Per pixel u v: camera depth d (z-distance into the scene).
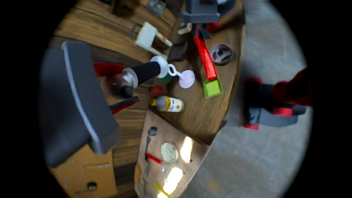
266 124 0.584
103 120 0.053
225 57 0.343
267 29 0.545
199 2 0.120
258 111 0.646
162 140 0.604
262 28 0.597
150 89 0.578
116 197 0.782
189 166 0.432
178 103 0.452
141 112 0.747
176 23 0.613
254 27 0.683
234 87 0.837
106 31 0.332
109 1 0.212
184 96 0.502
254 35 0.714
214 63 0.370
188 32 0.511
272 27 0.476
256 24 0.646
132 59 0.534
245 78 0.883
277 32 0.444
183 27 0.482
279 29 0.404
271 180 0.457
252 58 0.794
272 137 0.594
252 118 0.661
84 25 0.220
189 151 0.446
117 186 0.756
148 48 0.452
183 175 0.451
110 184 0.646
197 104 0.441
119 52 0.451
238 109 0.941
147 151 0.740
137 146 0.829
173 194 0.483
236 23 0.280
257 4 0.502
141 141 0.827
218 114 0.362
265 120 0.596
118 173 0.731
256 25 0.651
